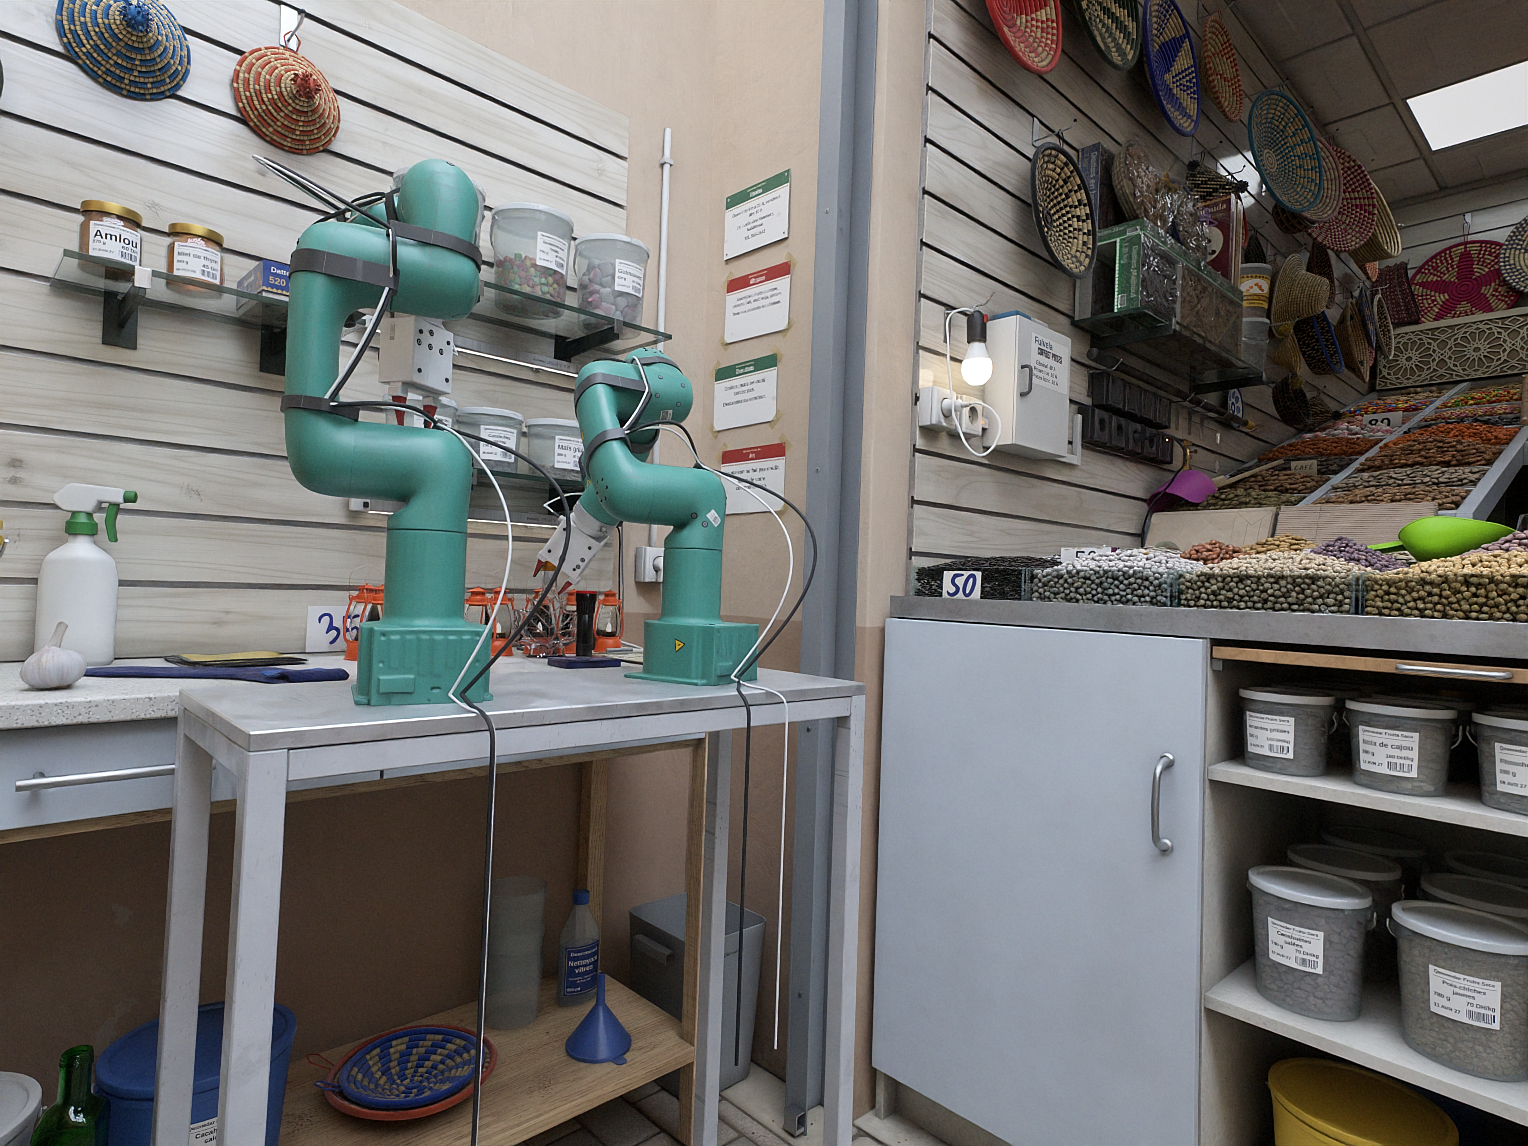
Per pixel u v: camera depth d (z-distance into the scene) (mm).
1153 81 2291
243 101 1373
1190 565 1435
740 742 1934
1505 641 1038
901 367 1750
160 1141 877
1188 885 1266
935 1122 1631
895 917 1641
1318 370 3291
